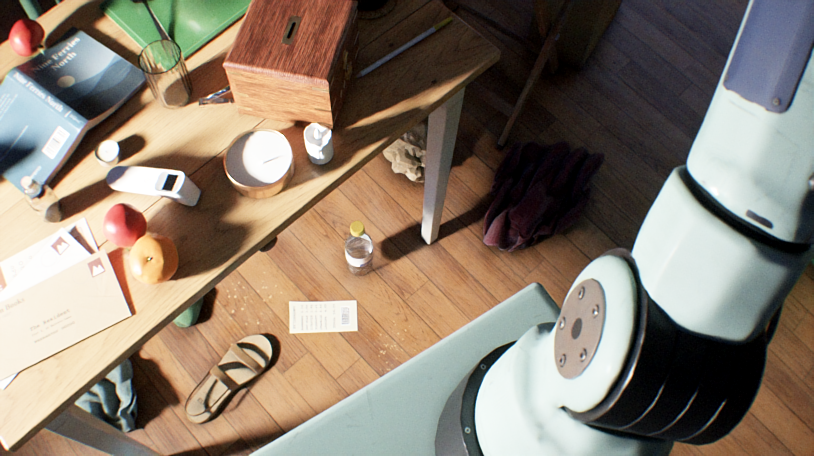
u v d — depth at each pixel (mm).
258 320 1748
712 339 430
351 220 1863
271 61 1005
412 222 1863
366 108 1125
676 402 433
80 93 1108
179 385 1676
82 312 973
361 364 1706
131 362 1696
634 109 2021
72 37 1174
